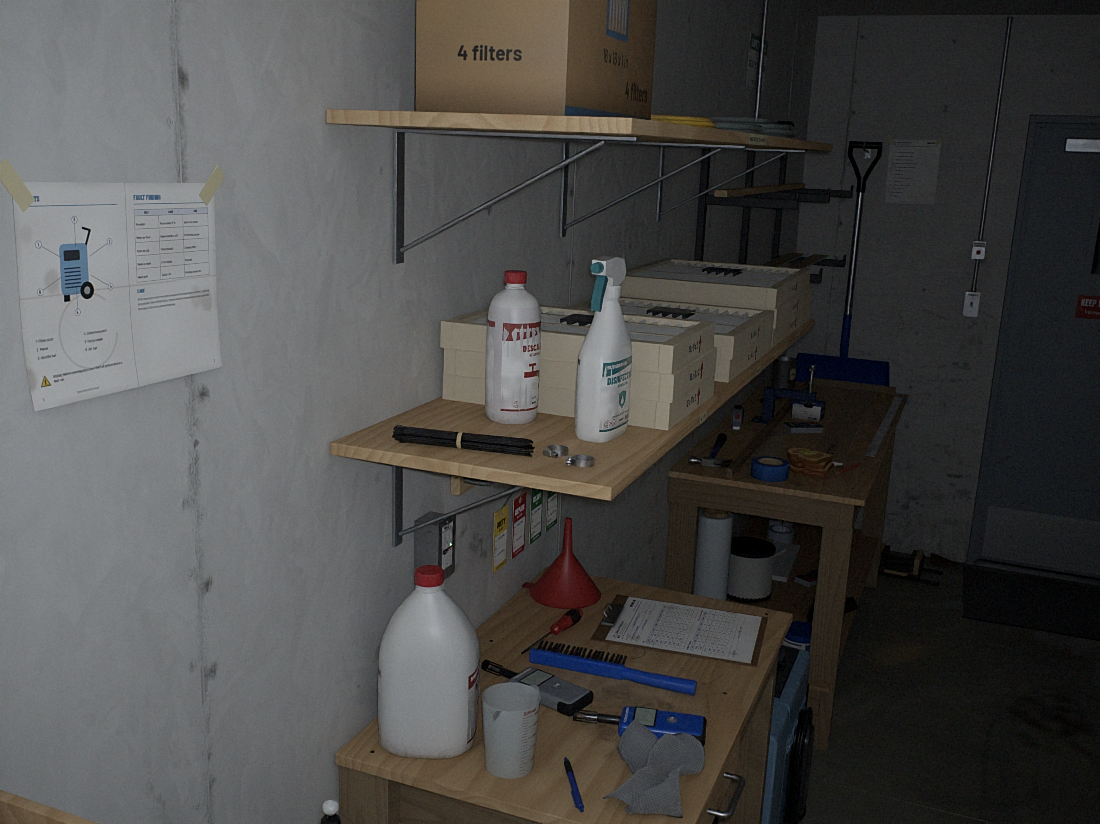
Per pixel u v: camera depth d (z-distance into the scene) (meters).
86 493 1.119
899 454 5.050
